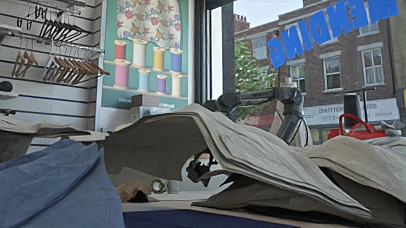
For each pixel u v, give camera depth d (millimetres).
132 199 1252
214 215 955
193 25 3478
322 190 636
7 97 2480
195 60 3407
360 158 911
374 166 883
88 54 3007
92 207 449
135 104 2899
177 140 772
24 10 2797
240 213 1051
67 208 450
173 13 3374
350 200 656
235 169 541
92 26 3070
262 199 1028
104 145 1100
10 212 436
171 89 3217
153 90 3119
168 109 3165
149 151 1161
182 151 1132
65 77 2874
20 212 437
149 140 757
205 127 581
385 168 879
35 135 623
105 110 2864
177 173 1203
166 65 3233
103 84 2889
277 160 638
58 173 503
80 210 445
